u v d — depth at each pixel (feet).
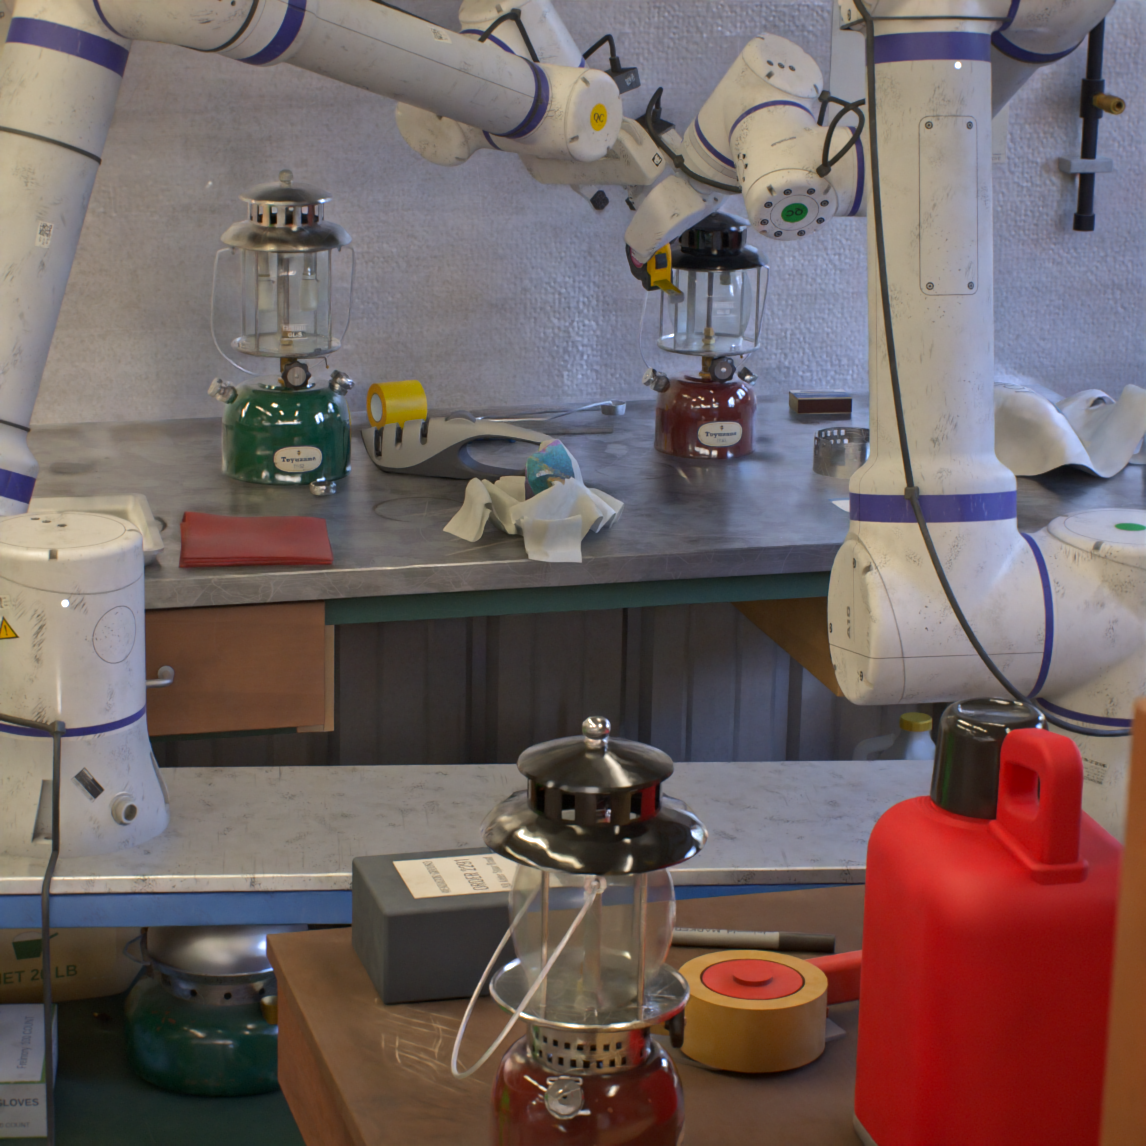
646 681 14.909
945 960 6.480
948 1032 6.510
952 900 6.460
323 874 9.428
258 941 12.304
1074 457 12.584
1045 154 14.169
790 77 11.546
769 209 11.325
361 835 9.747
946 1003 6.499
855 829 9.888
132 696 9.598
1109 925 6.469
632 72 12.065
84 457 12.723
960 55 9.527
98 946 13.130
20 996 13.094
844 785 10.283
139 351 13.310
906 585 9.566
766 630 12.738
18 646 9.413
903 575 9.579
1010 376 14.415
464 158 11.465
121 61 10.029
